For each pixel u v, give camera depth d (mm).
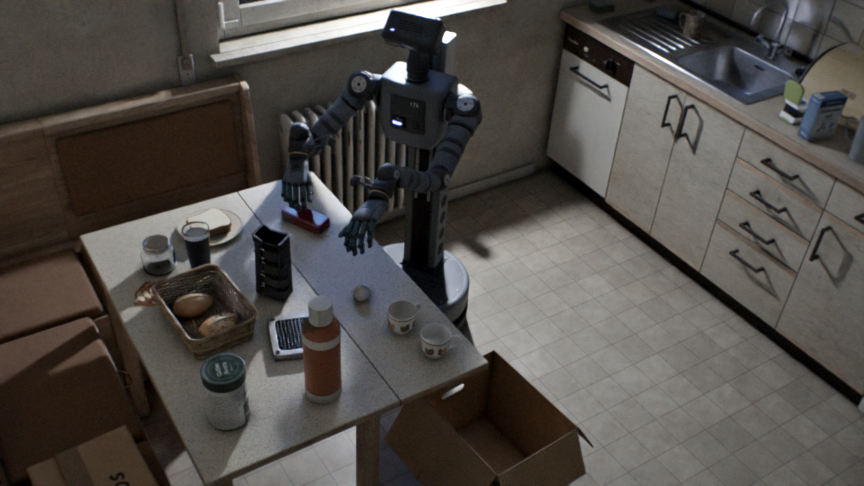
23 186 2876
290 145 2630
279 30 3247
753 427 3099
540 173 4373
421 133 2801
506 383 2874
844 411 3183
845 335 3093
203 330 2214
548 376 3250
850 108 3080
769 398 3216
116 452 2065
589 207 4154
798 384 3281
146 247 2398
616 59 3662
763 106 3212
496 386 2934
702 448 3011
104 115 2873
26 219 2948
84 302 2770
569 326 3476
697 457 2979
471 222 4009
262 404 2088
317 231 2625
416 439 2672
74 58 2804
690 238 3611
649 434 3050
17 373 2516
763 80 3543
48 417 2393
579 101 3957
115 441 2091
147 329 2273
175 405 2072
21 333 2659
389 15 2627
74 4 2710
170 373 2154
